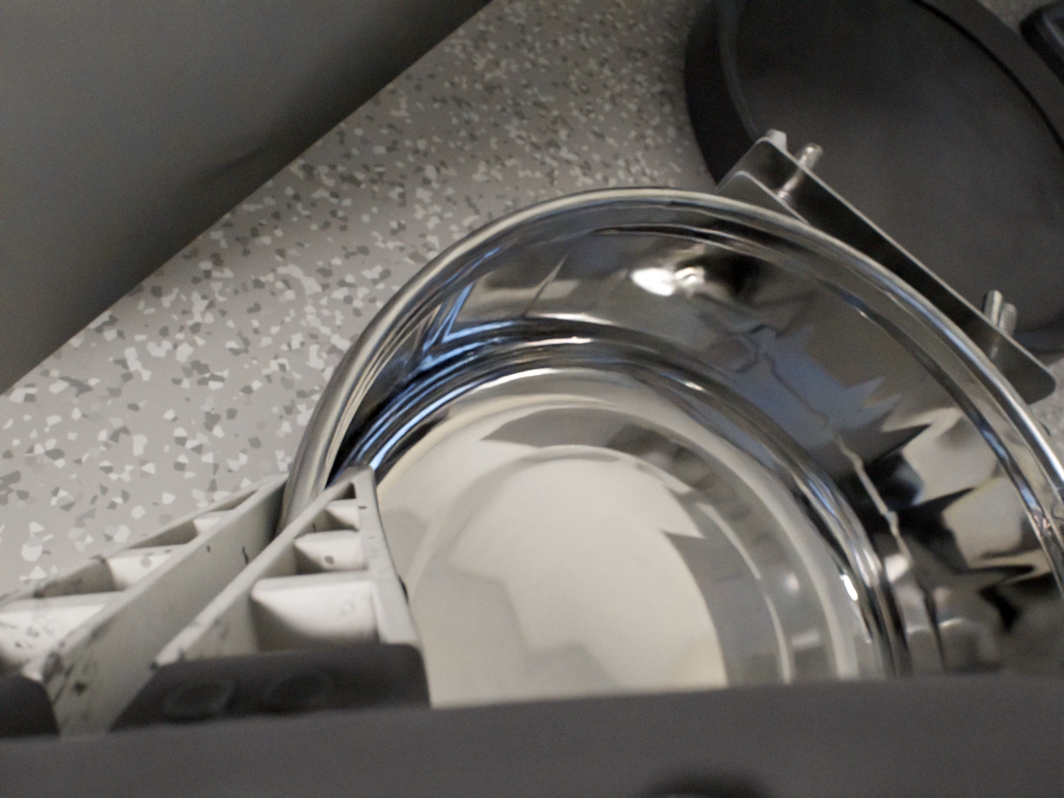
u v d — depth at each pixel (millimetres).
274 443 176
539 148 239
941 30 321
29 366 237
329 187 207
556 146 242
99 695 65
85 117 184
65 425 162
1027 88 327
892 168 272
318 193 205
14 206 183
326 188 206
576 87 255
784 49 276
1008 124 311
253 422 176
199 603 85
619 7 279
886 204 263
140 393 170
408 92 229
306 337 188
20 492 154
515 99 243
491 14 254
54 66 165
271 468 173
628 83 265
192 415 172
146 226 241
